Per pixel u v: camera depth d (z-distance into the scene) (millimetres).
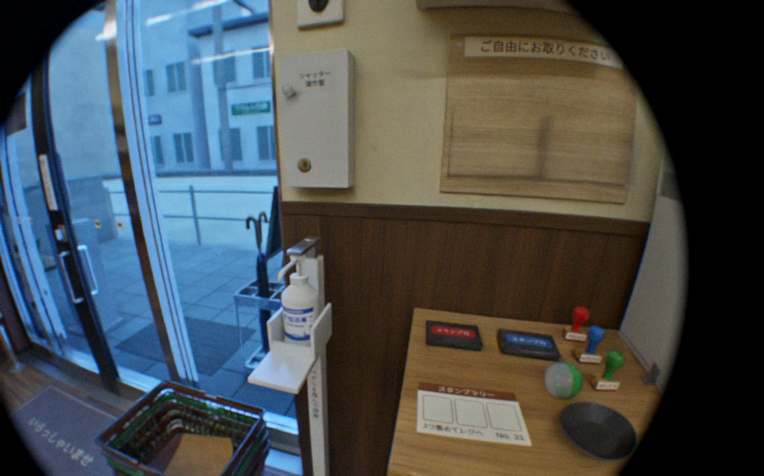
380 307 755
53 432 1210
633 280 556
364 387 856
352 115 611
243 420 1004
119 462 799
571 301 611
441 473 336
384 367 812
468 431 390
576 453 338
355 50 587
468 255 648
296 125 617
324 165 628
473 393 455
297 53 621
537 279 620
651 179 494
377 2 543
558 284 609
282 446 1240
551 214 567
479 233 626
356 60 594
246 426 1003
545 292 623
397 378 812
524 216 584
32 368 1632
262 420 935
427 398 451
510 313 662
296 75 582
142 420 983
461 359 536
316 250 669
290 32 610
